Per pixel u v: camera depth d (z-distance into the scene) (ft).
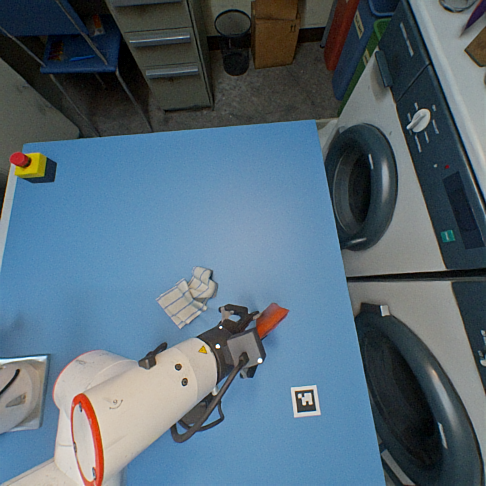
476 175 1.244
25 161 1.848
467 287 1.352
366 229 2.191
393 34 1.748
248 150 2.123
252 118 5.123
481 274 1.770
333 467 1.519
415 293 1.810
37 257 1.893
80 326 1.755
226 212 1.973
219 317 1.761
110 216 1.976
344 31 4.554
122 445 0.578
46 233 1.944
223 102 5.240
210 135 2.167
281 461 1.530
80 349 1.715
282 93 5.285
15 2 2.664
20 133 3.503
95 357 0.923
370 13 3.584
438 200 1.492
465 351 1.425
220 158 2.105
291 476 1.509
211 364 0.883
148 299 1.800
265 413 1.599
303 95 5.265
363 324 2.456
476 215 1.257
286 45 5.011
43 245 1.918
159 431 0.677
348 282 3.067
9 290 1.829
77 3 4.289
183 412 0.759
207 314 1.767
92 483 0.560
